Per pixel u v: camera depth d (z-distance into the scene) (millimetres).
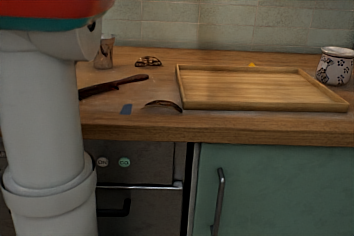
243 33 1108
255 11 1076
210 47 1128
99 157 643
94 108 632
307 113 658
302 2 1066
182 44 1121
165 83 785
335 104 659
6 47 288
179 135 587
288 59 1054
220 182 616
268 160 640
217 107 647
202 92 724
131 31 1097
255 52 1122
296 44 1130
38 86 315
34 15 257
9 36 284
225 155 633
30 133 334
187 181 780
